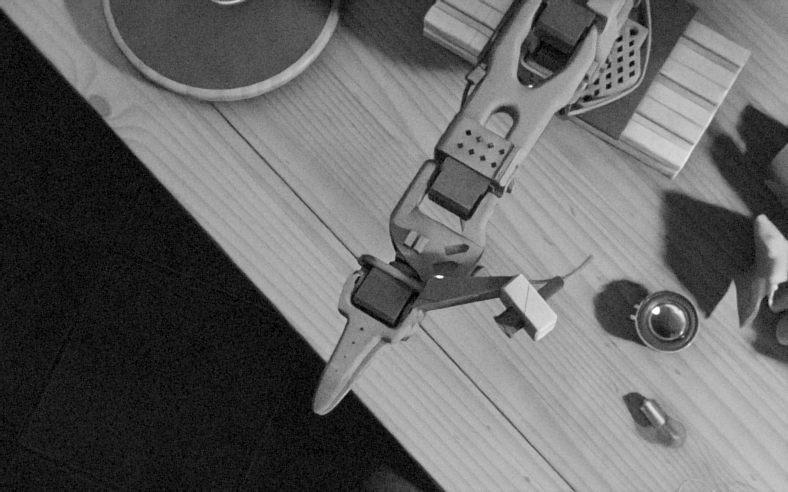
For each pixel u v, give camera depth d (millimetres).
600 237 1161
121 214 1964
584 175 1172
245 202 1167
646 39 1148
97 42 1196
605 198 1168
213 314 1935
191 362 1921
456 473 1121
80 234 1960
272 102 1185
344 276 1154
